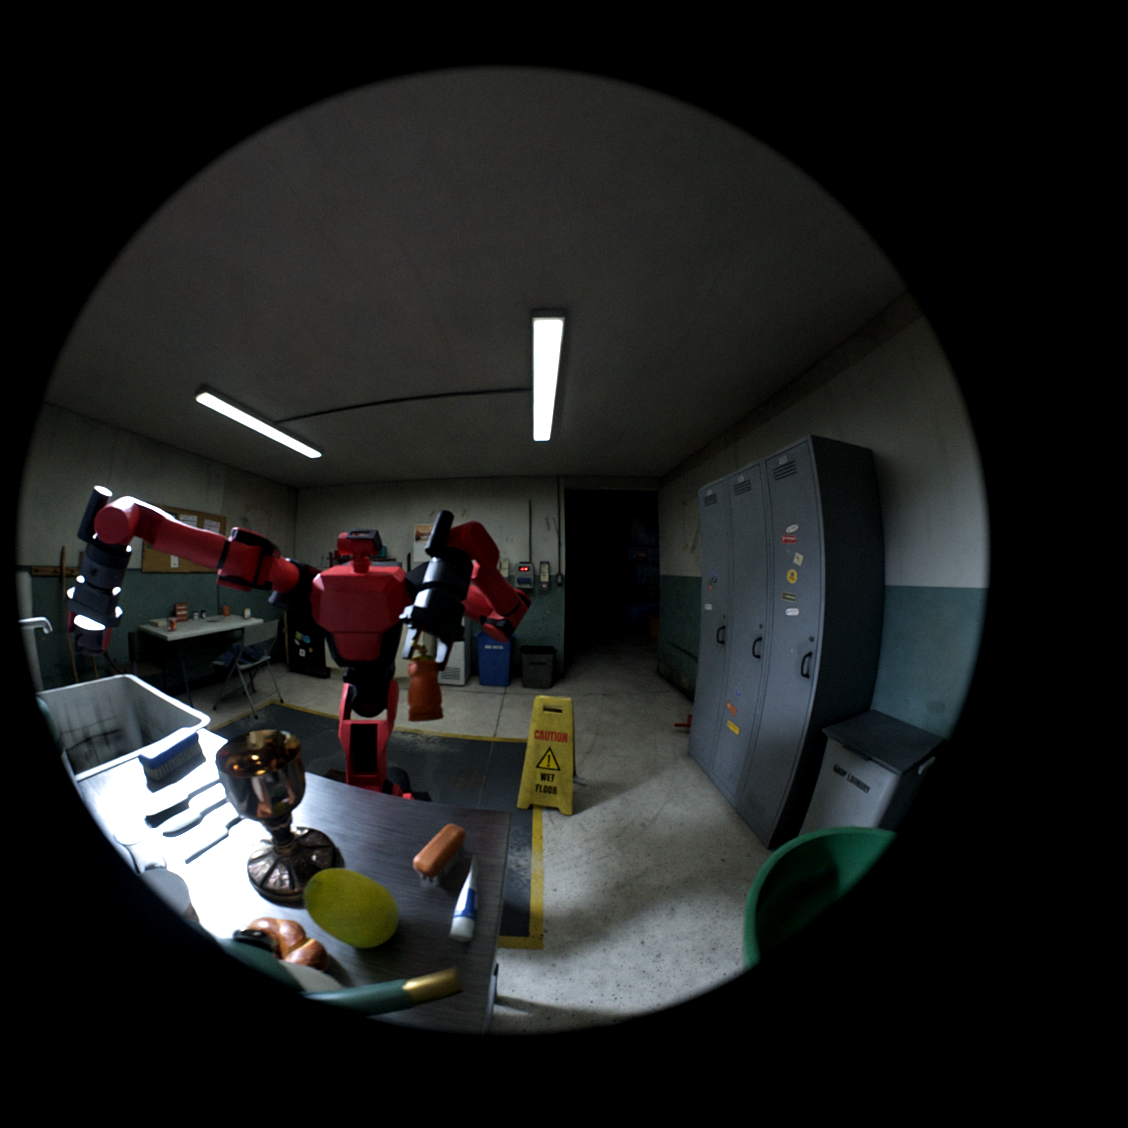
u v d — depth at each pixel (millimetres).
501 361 1371
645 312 971
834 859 140
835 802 511
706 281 747
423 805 416
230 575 473
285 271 690
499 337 1194
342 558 3239
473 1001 104
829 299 588
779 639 975
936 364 328
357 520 3504
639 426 2013
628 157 381
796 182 255
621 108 244
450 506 3398
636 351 1224
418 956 153
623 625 6021
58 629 788
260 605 2966
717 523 1491
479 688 2892
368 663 774
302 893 195
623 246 685
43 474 669
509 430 2183
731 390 1399
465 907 213
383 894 194
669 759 1559
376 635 760
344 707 773
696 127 236
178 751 344
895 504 658
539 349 1195
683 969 326
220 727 1544
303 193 429
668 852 863
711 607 1537
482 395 1695
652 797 1245
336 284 810
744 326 909
